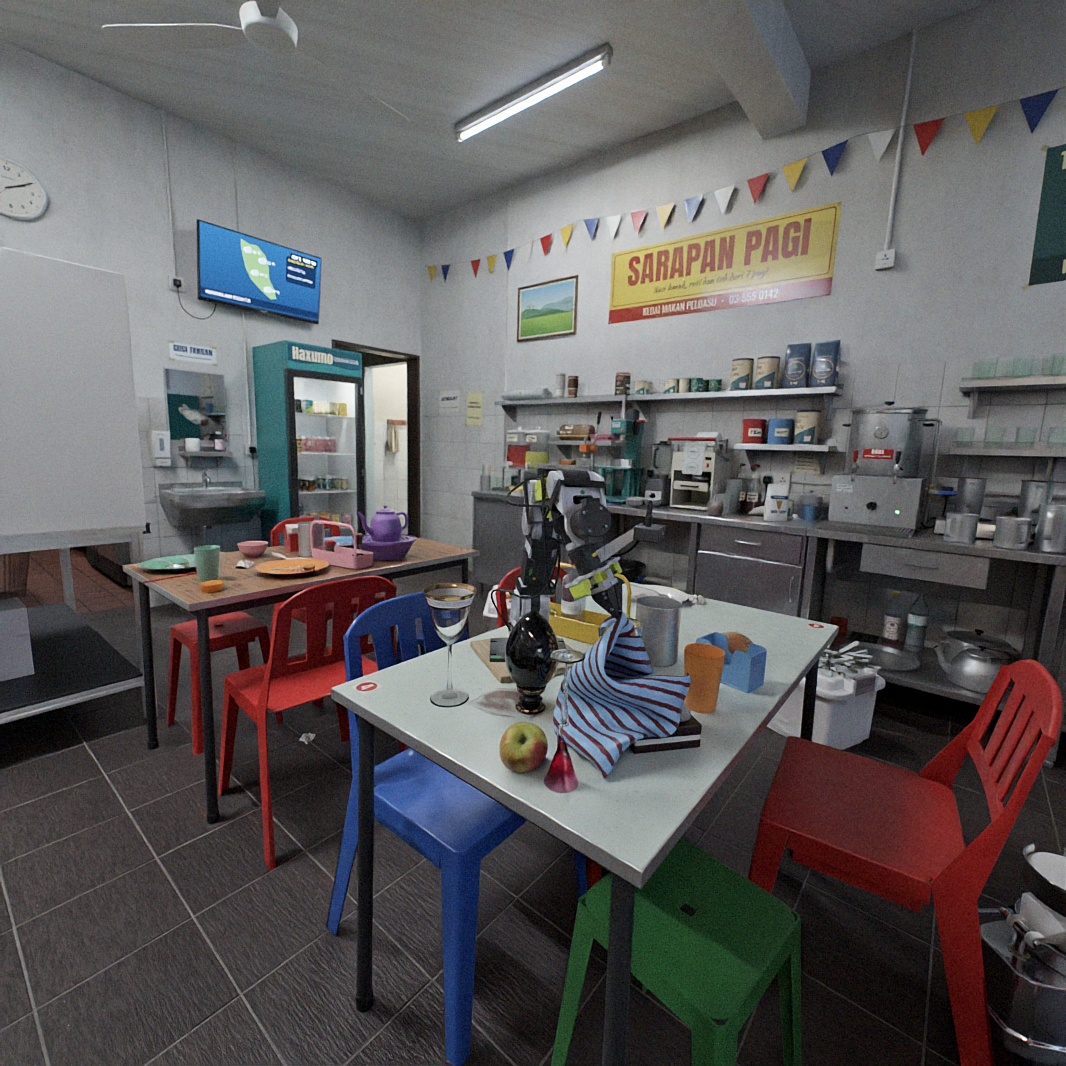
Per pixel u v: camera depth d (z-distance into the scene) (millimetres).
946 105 2641
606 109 3375
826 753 1434
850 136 2904
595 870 1479
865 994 1230
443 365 5176
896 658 2705
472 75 3105
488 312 4730
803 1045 1120
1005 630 2692
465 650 1266
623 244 3827
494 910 1418
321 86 3245
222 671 2812
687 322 3582
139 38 2165
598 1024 1147
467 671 1149
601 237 3935
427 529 5585
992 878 1584
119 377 2052
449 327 5070
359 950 1138
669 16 2643
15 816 1714
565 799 741
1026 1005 1095
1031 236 2495
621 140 3707
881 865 1049
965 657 2399
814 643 1388
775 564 2766
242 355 4091
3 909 1381
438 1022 1141
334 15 2703
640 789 768
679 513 3095
